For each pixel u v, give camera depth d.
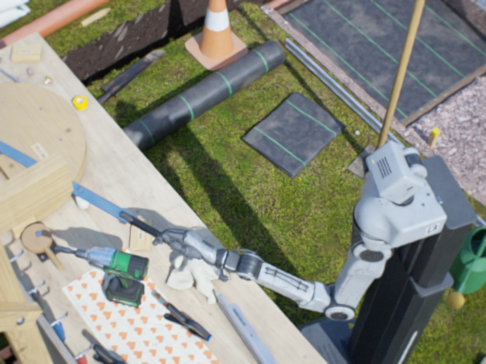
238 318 2.626
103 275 2.700
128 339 2.572
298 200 3.917
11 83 3.086
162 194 2.893
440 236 2.170
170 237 2.432
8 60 3.237
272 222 3.852
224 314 2.636
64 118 2.995
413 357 3.483
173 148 4.076
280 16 4.745
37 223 2.807
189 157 4.043
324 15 4.945
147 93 4.283
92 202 2.750
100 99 4.203
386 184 1.958
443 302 3.639
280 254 3.758
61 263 2.673
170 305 2.526
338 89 4.263
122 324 2.601
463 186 4.096
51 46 4.455
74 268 2.712
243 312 2.642
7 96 3.049
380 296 2.708
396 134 4.180
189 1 4.838
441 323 3.579
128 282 2.549
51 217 2.823
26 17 4.587
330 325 3.278
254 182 3.978
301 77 4.381
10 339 1.863
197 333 2.588
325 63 4.543
